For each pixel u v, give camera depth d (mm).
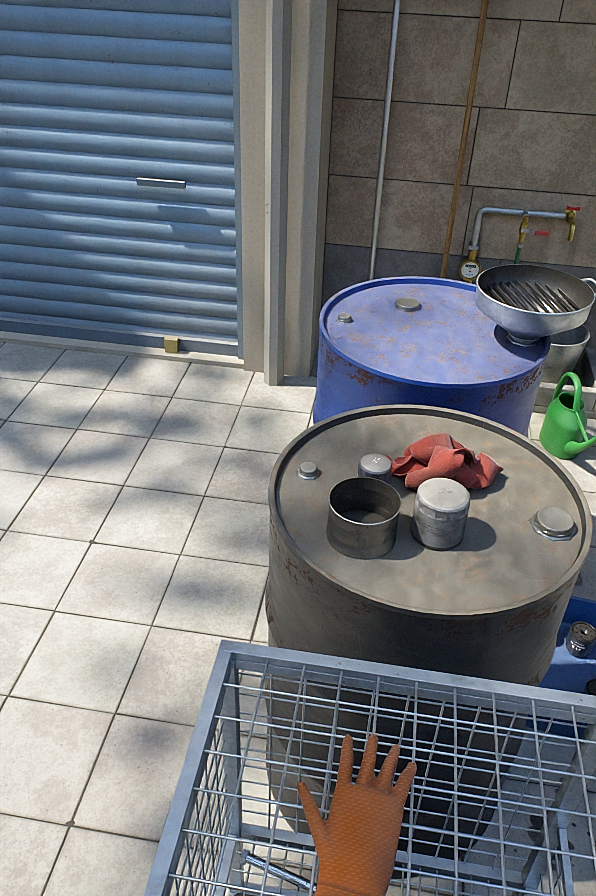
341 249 3333
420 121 2973
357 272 3384
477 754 1426
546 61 2783
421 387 1710
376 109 2973
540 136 2935
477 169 3044
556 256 3199
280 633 1441
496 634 1200
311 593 1263
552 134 2924
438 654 1212
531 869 1290
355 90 2945
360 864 832
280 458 1453
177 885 970
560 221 3112
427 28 2782
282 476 1435
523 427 1904
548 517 1336
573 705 1029
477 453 1513
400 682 1060
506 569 1255
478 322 1976
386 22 2792
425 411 1614
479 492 1415
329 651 1303
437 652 1209
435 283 2156
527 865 1313
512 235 3177
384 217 3220
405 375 1748
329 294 3469
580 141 2923
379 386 1752
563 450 2916
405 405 1617
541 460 1501
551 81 2819
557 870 1205
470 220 3168
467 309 2036
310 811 880
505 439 1555
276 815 896
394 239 3269
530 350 1863
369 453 1502
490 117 2924
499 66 2817
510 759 1578
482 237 3202
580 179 3004
